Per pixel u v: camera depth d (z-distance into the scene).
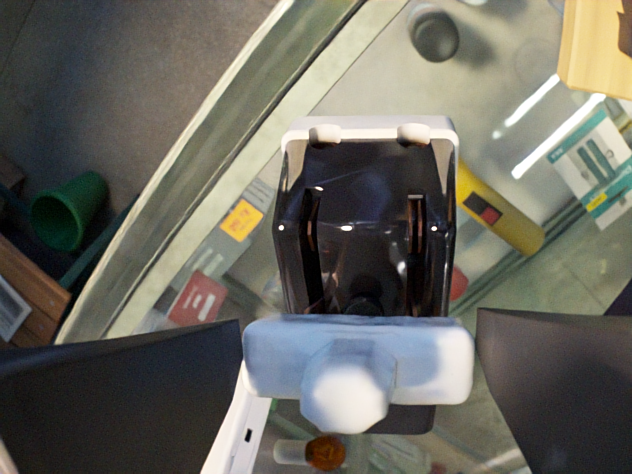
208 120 0.221
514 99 0.664
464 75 0.659
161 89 1.163
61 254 1.469
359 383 0.087
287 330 0.118
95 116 1.219
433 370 0.112
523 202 0.739
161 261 0.271
